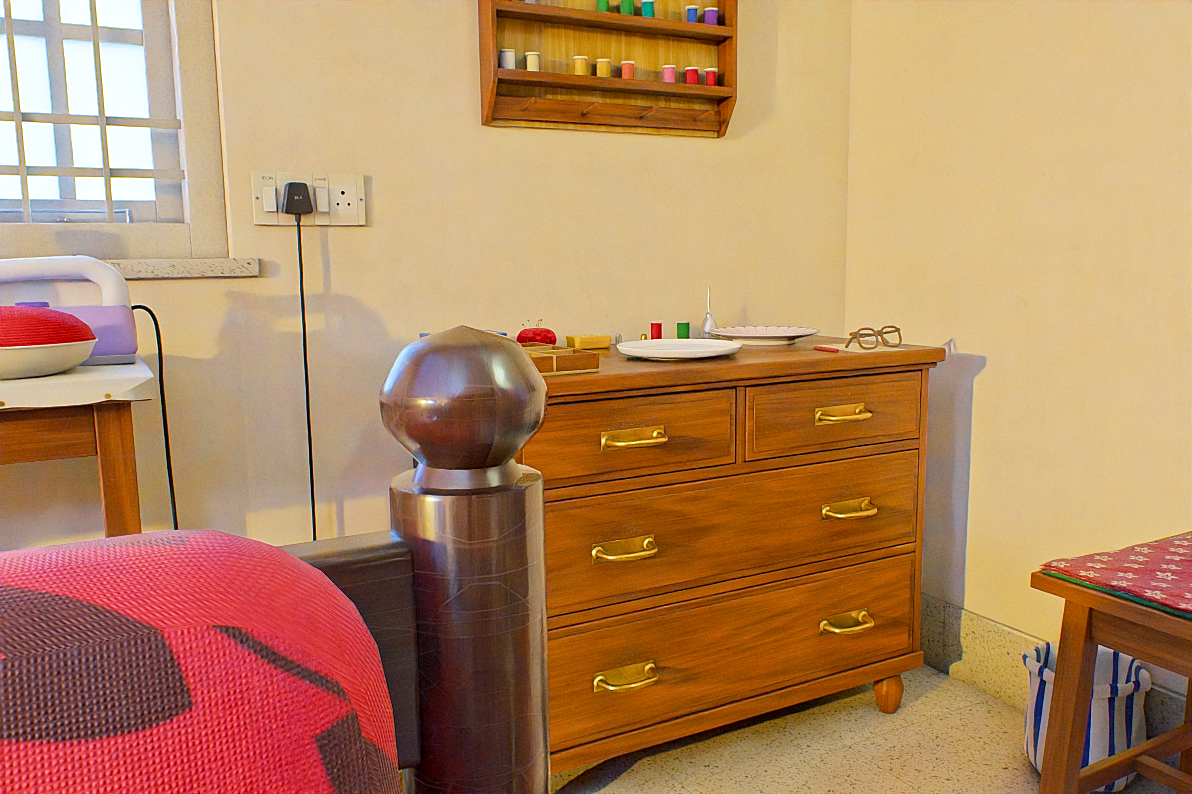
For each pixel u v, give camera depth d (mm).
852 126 2174
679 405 1516
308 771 213
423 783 285
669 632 1559
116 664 199
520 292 1851
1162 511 1607
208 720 204
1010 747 1737
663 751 1740
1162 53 1548
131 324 1326
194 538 235
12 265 1284
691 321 2044
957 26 1898
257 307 1627
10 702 189
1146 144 1583
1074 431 1740
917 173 2017
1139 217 1603
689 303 2037
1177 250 1552
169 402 1579
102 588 209
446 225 1766
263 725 210
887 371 1710
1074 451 1744
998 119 1831
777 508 1636
